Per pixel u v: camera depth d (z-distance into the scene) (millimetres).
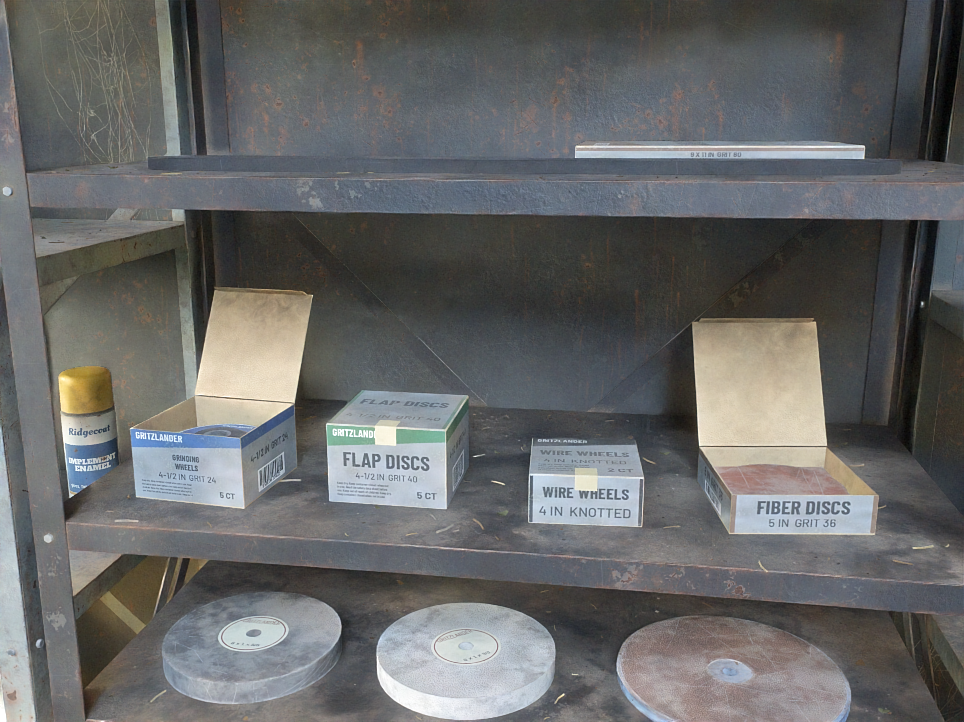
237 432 1057
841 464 1008
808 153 964
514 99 1238
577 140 1238
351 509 987
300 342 1105
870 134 1182
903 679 1082
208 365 1125
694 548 898
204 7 1269
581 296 1285
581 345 1301
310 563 926
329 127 1284
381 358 1351
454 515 972
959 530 939
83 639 1543
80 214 1370
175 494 1007
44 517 957
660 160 948
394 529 939
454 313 1318
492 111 1246
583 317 1292
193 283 1340
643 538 919
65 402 1242
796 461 1056
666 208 795
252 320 1126
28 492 987
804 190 774
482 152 1260
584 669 1098
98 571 1140
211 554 941
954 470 1263
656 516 970
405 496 991
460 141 1262
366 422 989
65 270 1041
